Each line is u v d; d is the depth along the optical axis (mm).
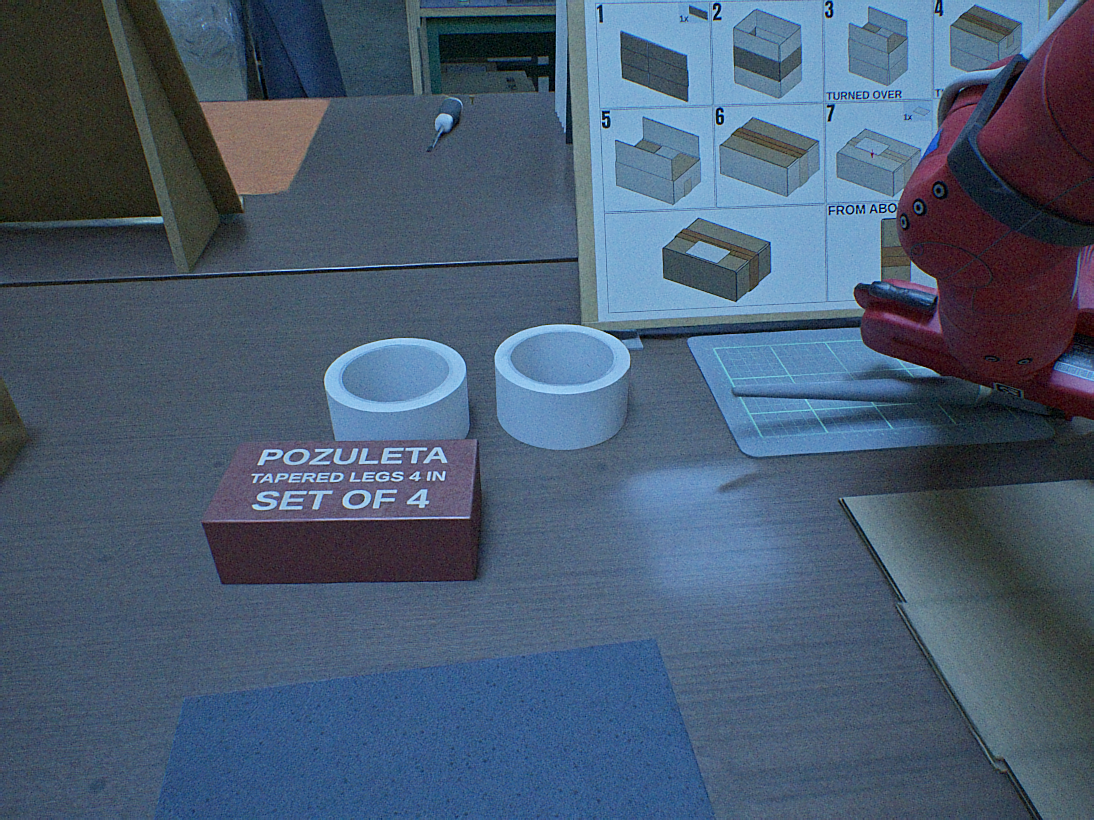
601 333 626
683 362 684
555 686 401
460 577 475
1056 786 363
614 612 457
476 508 491
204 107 1385
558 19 1218
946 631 436
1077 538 496
